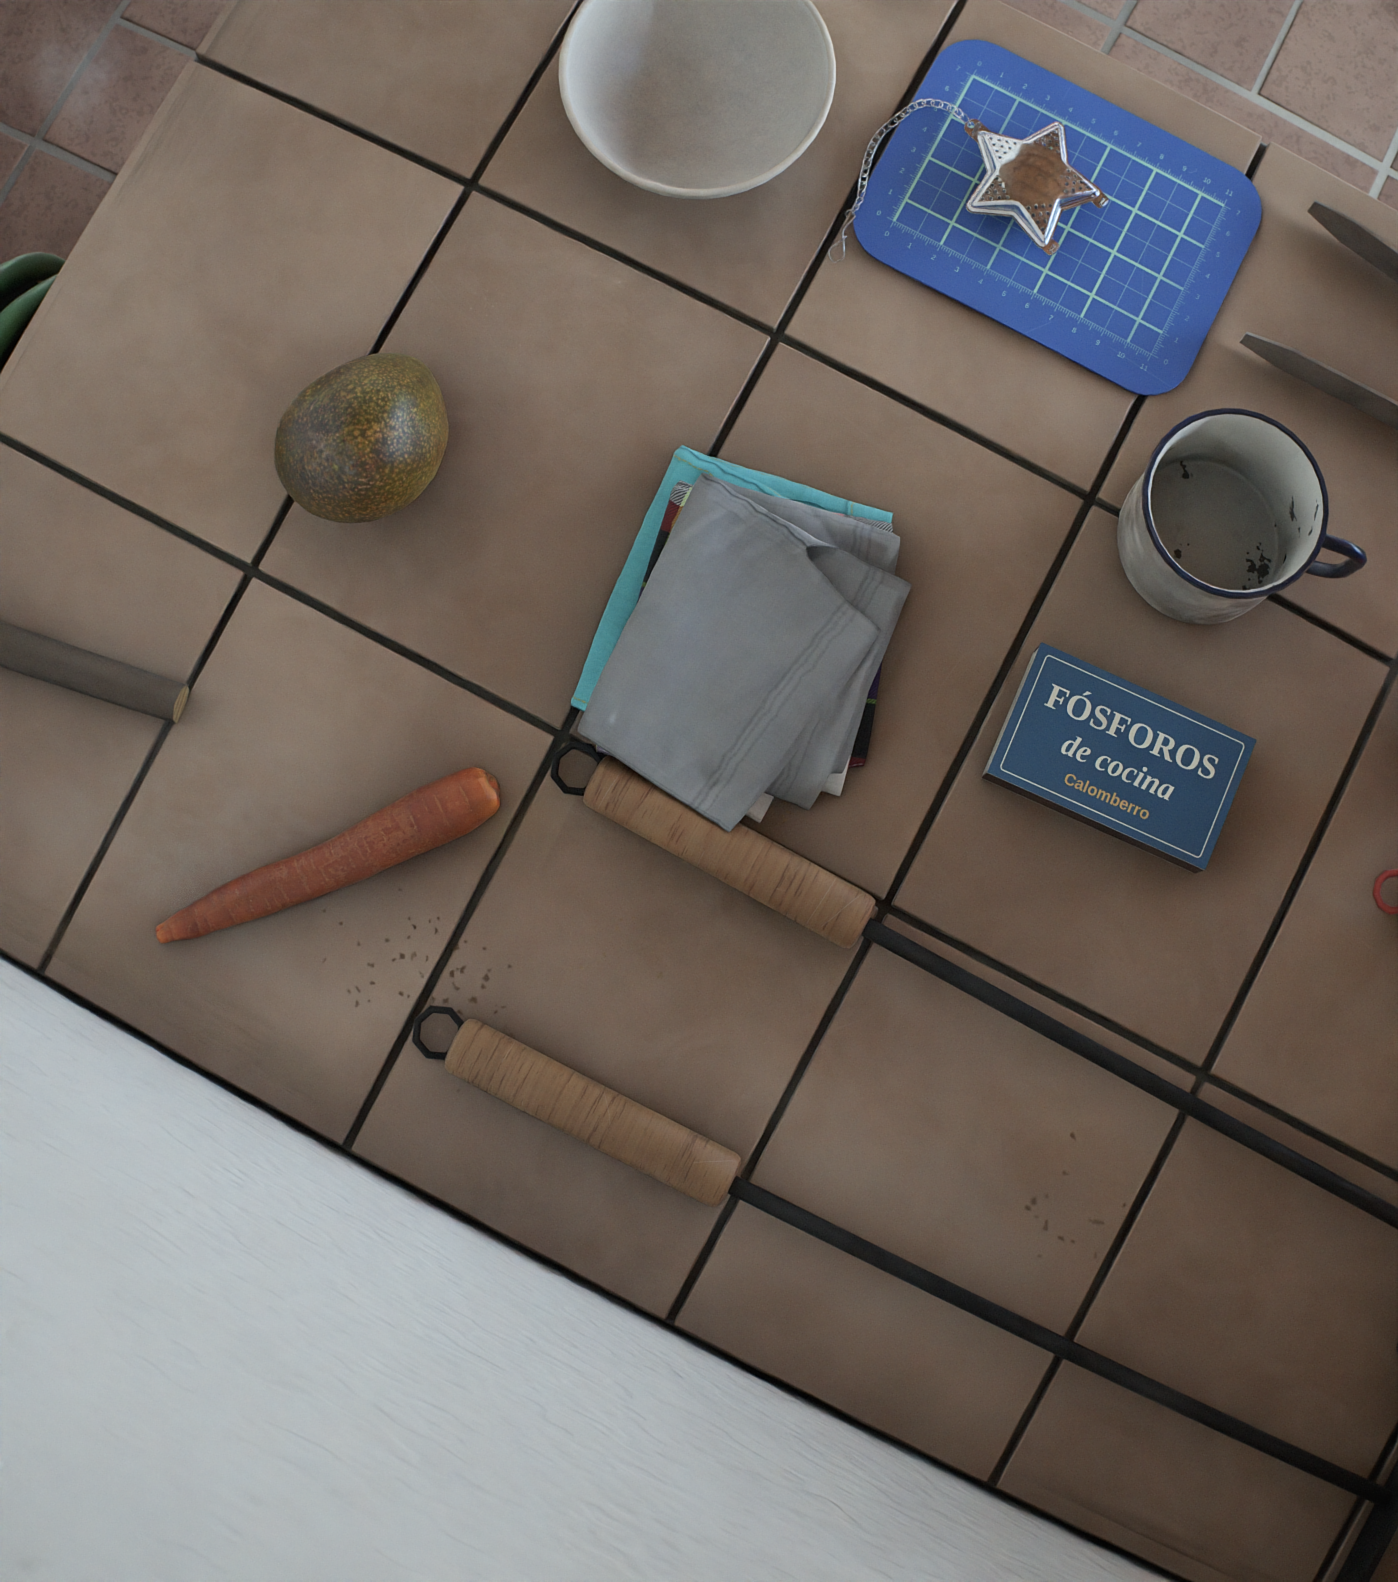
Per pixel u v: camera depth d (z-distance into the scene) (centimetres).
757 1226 101.6
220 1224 69.3
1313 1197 101.8
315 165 106.8
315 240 106.4
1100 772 101.6
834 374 105.8
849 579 102.2
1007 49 107.6
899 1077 102.3
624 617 103.3
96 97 200.8
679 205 106.6
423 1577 43.2
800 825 103.5
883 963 102.9
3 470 105.1
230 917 101.3
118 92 200.8
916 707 104.1
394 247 106.3
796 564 101.6
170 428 105.3
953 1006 102.7
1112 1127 102.2
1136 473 105.3
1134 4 202.6
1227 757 101.7
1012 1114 102.2
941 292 106.0
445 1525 48.1
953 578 104.8
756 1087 102.2
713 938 102.9
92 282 106.1
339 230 106.4
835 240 106.5
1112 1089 102.3
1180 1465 100.5
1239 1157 102.0
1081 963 102.9
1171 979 102.9
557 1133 102.0
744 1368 102.2
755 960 102.8
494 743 103.8
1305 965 103.0
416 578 104.6
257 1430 47.6
